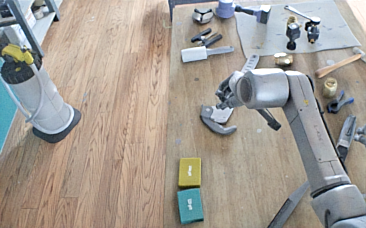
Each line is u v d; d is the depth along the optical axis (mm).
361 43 1372
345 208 490
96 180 2107
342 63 1281
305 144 585
